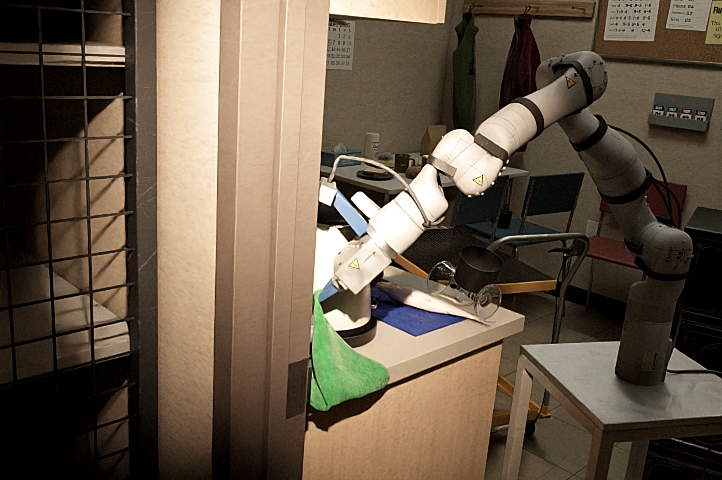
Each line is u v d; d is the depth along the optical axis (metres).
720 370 2.367
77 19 1.068
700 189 3.658
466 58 4.384
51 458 1.403
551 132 4.226
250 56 0.777
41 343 0.983
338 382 1.068
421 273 2.602
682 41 3.610
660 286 1.423
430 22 1.069
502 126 1.120
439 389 1.318
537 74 1.280
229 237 0.831
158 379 1.040
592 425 1.362
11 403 1.570
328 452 1.142
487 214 3.575
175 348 0.989
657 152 3.791
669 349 1.491
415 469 1.328
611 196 1.366
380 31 4.231
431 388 1.299
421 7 1.048
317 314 1.118
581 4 3.963
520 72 4.108
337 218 1.195
